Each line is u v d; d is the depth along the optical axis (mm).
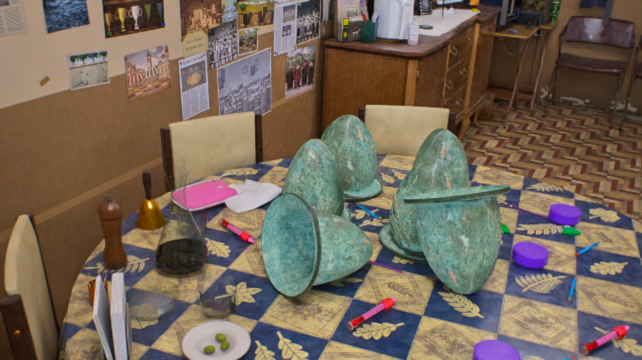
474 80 4268
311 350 1191
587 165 4221
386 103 3091
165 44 2076
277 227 1428
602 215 1789
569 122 5103
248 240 1553
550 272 1489
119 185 2017
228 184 1884
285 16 2760
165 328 1235
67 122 1766
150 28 1992
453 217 1305
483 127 4891
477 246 1320
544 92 5634
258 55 2624
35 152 1688
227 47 2404
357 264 1365
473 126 4905
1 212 1629
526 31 4817
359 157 1801
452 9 4122
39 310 1251
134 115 2012
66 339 1299
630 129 4995
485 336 1252
